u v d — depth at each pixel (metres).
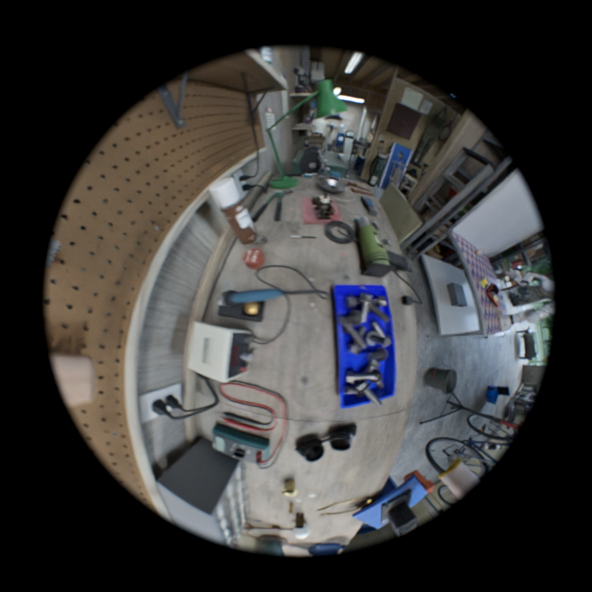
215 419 0.201
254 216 0.364
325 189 0.425
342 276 0.311
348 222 0.377
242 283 0.310
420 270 1.337
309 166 0.510
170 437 0.107
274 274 0.316
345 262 0.324
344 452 0.171
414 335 0.258
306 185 0.471
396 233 1.258
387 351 0.220
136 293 0.101
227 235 0.339
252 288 0.305
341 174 0.711
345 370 0.236
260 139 0.287
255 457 0.146
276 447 0.172
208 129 0.094
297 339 0.268
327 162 0.665
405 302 0.273
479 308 0.443
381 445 0.167
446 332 0.846
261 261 0.307
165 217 0.124
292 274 0.314
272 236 0.357
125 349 0.077
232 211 0.219
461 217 0.524
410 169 1.442
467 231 0.565
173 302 0.197
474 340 0.940
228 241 0.353
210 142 0.123
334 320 0.279
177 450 0.103
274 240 0.351
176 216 0.146
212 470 0.094
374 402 0.164
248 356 0.224
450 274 1.076
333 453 0.172
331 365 0.249
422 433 0.652
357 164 2.237
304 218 0.374
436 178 0.517
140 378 0.099
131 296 0.093
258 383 0.238
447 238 0.891
